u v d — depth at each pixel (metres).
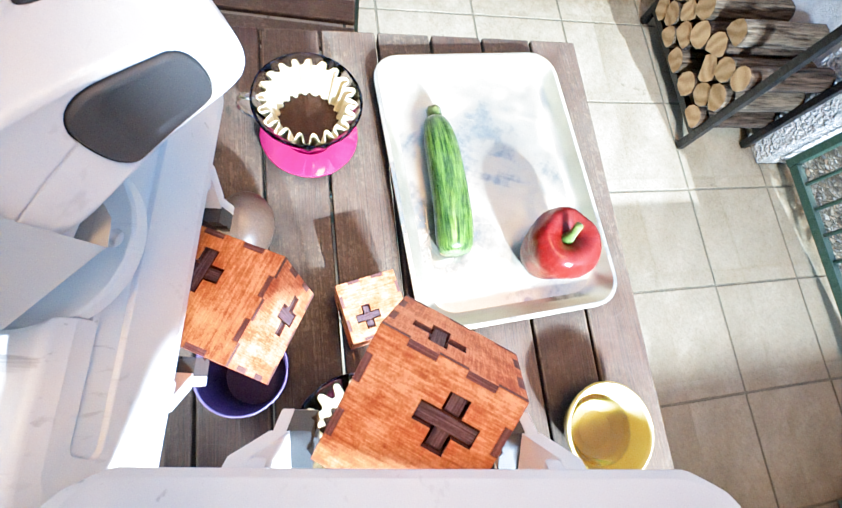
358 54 0.611
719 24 1.465
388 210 0.560
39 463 0.137
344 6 0.948
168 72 0.105
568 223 0.514
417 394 0.171
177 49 0.104
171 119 0.115
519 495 0.138
